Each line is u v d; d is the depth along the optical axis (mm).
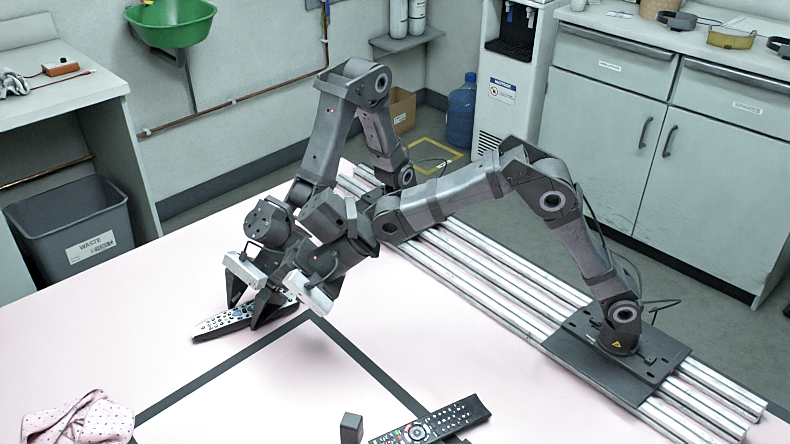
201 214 2902
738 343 2271
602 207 2666
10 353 1192
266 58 2890
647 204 2506
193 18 2389
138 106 2558
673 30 2234
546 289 1309
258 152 3087
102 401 1082
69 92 1888
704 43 2138
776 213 2167
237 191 3054
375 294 1316
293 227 1172
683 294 2472
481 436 1044
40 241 2100
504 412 1081
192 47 2613
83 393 1117
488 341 1211
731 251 2338
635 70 2311
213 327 1208
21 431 1057
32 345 1207
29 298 1310
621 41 2267
